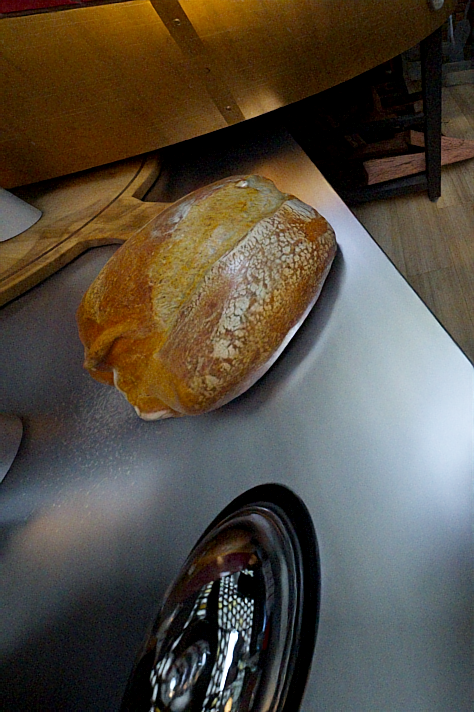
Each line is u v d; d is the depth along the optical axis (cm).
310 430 18.0
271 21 37.0
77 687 12.2
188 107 36.1
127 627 13.2
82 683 12.3
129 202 33.4
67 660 12.7
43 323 24.5
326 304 24.1
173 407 16.3
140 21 29.5
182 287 18.4
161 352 16.8
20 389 20.8
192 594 11.6
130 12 28.7
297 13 38.8
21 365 22.1
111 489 16.6
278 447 17.5
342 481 16.3
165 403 16.4
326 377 20.1
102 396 20.2
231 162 40.7
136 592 13.9
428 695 11.6
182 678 9.9
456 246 110.5
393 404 18.7
